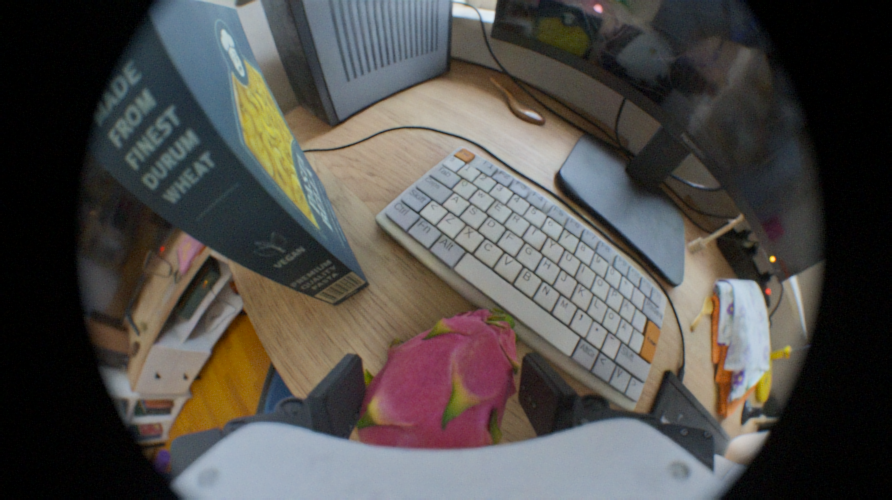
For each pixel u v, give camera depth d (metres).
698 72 0.067
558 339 0.128
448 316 0.153
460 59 0.414
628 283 0.148
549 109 0.301
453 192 0.186
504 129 0.266
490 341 0.093
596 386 0.114
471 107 0.290
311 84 0.190
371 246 0.176
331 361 0.129
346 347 0.136
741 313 0.097
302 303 0.148
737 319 0.100
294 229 0.071
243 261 0.060
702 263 0.184
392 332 0.145
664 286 0.167
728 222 0.182
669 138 0.155
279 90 0.597
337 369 0.069
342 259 0.116
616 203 0.203
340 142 0.241
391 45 0.222
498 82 0.332
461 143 0.245
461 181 0.189
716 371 0.101
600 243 0.167
